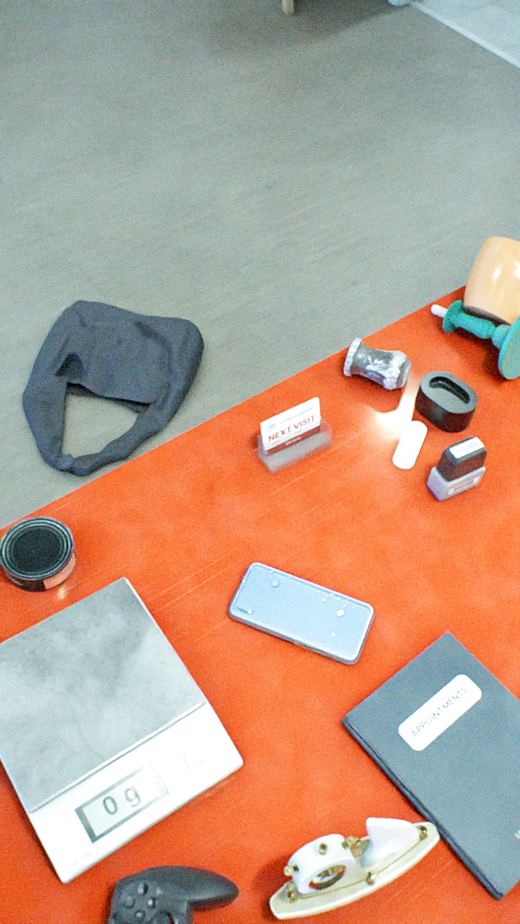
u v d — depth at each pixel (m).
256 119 3.184
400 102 3.282
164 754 0.817
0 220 2.780
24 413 2.283
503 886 0.765
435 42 3.577
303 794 0.828
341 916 0.764
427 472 1.071
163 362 2.332
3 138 3.065
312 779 0.837
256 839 0.802
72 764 0.797
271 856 0.793
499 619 0.948
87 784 0.793
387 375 1.119
